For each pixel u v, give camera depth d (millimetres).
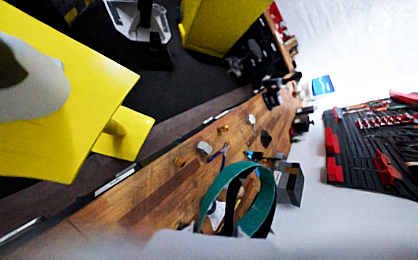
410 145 393
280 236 453
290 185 491
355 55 1226
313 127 1103
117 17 918
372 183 395
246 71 2312
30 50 133
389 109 631
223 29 1242
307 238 391
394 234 269
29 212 471
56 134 180
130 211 233
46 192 521
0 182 441
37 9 564
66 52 203
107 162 754
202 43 1379
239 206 428
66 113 195
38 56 142
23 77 120
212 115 1485
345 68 1417
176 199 303
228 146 459
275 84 673
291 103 1265
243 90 2089
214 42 1420
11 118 142
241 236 162
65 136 189
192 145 367
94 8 809
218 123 458
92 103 226
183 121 1206
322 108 1361
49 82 157
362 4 937
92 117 223
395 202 316
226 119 493
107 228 200
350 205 397
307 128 991
